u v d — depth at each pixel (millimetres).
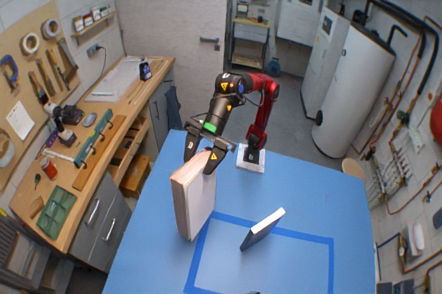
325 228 768
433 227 510
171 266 710
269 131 2311
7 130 663
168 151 1037
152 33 1507
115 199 1116
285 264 696
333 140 1849
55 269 1185
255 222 808
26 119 792
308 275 658
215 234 784
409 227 701
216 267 707
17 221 758
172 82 1698
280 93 2816
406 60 809
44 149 975
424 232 602
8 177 735
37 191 805
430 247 496
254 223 805
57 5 744
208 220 819
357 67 1213
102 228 1004
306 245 733
